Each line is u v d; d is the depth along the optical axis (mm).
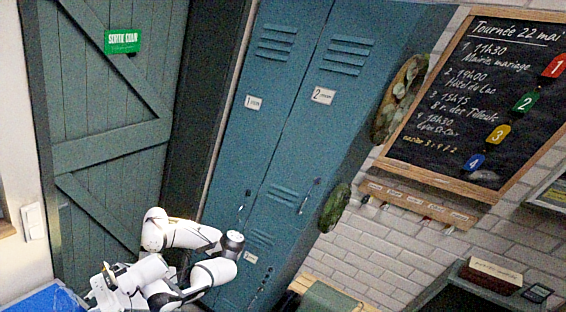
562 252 1396
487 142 1398
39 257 1324
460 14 1304
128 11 1269
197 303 2561
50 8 1078
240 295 2137
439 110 1457
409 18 1059
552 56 1190
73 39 1185
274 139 1534
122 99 1486
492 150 1398
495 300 1433
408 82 1155
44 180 1114
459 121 1429
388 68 1148
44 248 1315
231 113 1625
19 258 1253
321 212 1602
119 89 1444
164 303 1080
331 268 2152
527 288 1493
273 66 1400
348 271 2078
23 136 989
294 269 2169
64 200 1588
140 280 1073
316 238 2072
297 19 1268
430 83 1433
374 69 1175
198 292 1146
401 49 1104
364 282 2039
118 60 1338
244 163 1697
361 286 2064
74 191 1574
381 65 1157
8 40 820
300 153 1481
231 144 1701
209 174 1891
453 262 1652
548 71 1197
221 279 1214
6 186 1044
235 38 1384
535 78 1238
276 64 1389
